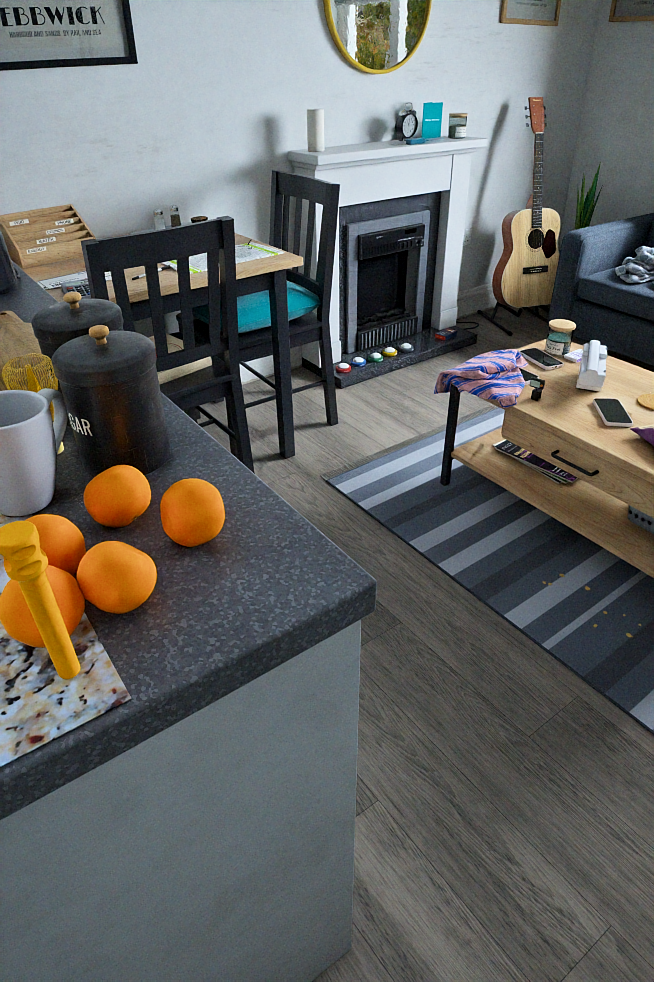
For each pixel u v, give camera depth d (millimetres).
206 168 2346
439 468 2281
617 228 2887
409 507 2090
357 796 1284
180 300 1677
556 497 1891
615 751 1353
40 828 444
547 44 3027
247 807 606
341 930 972
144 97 2103
